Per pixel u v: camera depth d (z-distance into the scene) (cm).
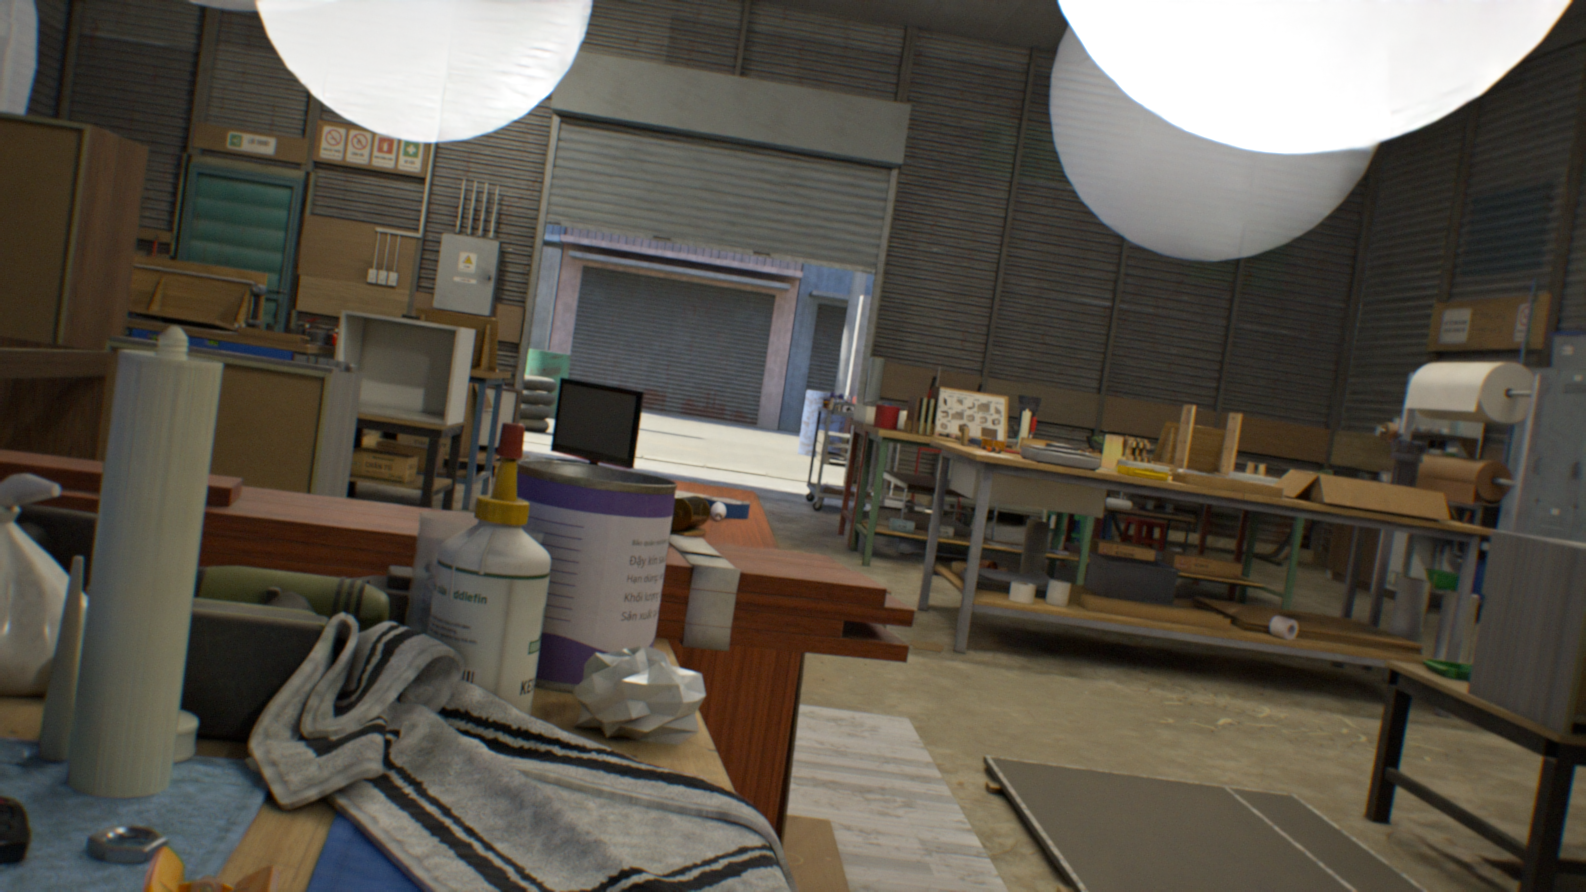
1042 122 1255.8
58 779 69.5
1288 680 600.2
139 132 1207.7
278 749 75.5
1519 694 323.9
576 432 1183.8
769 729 216.3
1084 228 1262.5
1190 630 556.0
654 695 93.6
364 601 102.8
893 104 1201.7
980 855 302.8
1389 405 1203.8
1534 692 318.4
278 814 70.7
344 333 692.1
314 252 1212.9
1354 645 579.8
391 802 73.5
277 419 488.9
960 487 619.0
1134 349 1274.1
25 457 123.6
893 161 1204.5
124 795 68.4
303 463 490.3
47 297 477.1
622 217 1220.4
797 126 1197.6
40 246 476.0
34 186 474.7
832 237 1232.7
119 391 67.5
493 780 75.1
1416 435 1117.3
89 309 494.7
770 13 1234.0
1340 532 1130.1
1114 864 299.9
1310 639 578.8
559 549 104.6
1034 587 562.5
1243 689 561.5
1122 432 1267.3
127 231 517.0
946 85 1247.4
